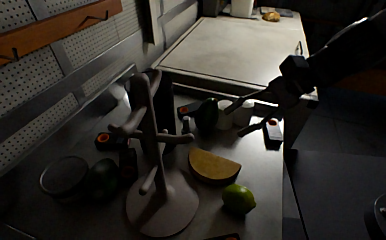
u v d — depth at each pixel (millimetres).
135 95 229
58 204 422
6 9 339
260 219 410
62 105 489
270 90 323
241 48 937
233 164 472
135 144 546
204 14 1282
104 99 606
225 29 1122
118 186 455
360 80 2560
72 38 471
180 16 1041
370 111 2098
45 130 461
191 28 1118
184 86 708
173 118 468
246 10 1240
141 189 283
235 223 403
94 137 561
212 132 587
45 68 427
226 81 721
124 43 652
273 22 1240
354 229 524
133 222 393
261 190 457
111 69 627
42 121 449
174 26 999
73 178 409
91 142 547
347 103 2190
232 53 895
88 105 549
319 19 1932
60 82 464
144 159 511
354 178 636
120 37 632
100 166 411
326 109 2102
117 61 646
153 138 283
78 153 519
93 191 378
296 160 681
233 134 584
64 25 420
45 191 385
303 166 664
